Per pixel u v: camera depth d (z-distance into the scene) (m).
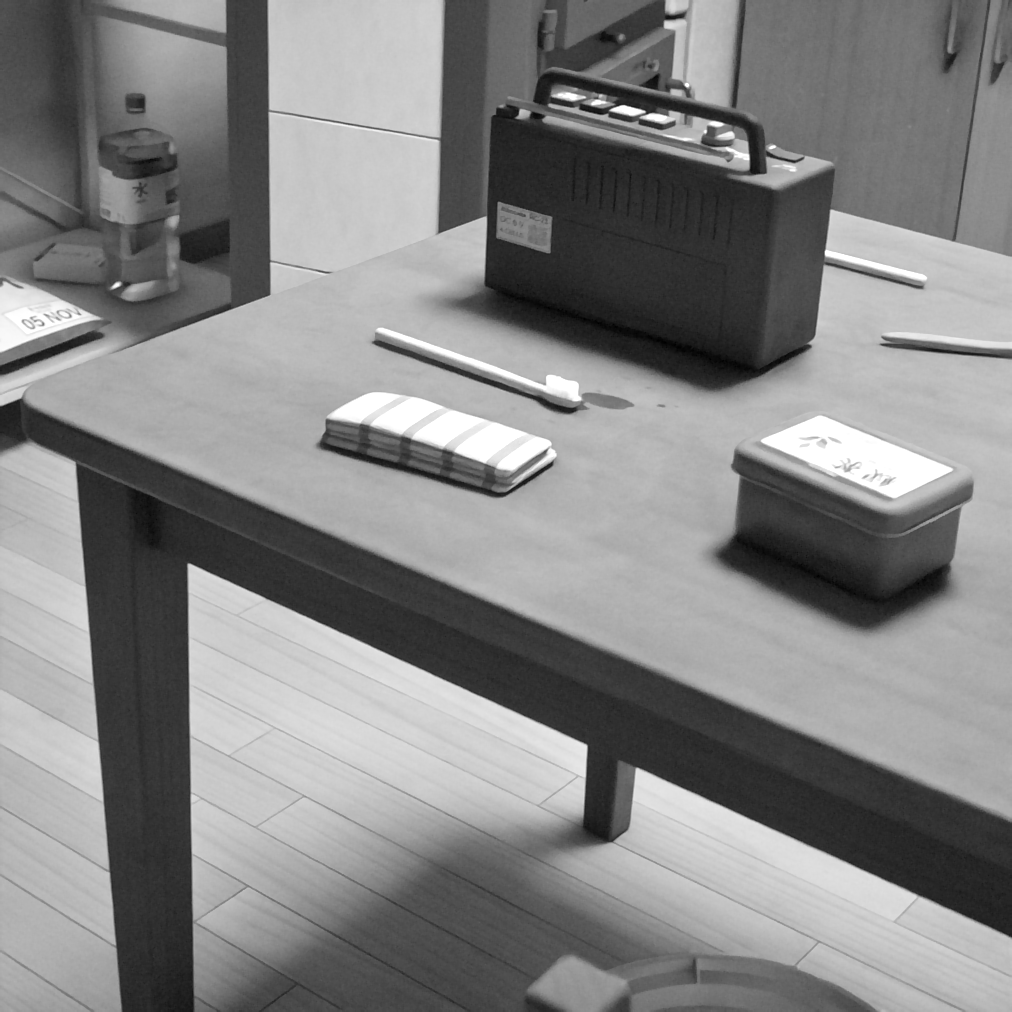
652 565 1.131
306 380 1.346
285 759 2.172
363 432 1.240
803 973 1.473
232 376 1.347
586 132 1.422
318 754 2.184
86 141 3.217
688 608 1.088
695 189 1.362
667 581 1.115
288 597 1.270
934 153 3.318
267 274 2.616
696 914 1.961
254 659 2.356
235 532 1.204
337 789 2.126
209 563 1.309
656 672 1.030
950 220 3.341
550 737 2.234
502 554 1.135
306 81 2.480
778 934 1.938
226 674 2.323
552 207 1.445
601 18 2.500
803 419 1.174
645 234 1.401
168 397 1.311
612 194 1.406
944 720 0.997
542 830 2.076
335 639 2.406
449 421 1.243
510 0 2.344
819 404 1.348
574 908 1.962
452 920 1.937
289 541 1.174
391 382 1.350
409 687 2.315
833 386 1.377
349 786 2.132
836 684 1.023
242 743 2.196
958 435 1.312
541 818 2.095
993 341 1.467
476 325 1.450
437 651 1.201
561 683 1.145
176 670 1.406
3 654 2.341
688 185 1.365
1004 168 3.249
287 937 1.903
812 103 3.429
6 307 2.785
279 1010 1.810
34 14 3.105
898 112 3.334
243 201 2.586
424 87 2.417
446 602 1.108
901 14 3.270
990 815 0.929
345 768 2.162
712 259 1.373
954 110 3.269
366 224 2.527
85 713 2.236
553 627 1.066
